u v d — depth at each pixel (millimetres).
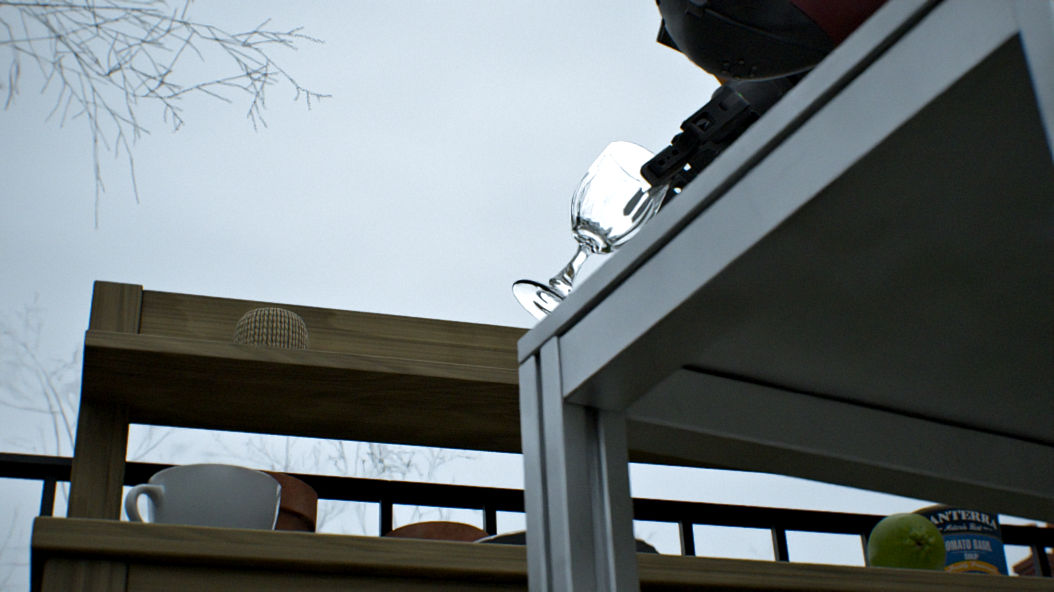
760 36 956
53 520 916
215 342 1393
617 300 702
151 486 1014
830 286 718
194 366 1401
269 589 948
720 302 649
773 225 598
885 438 833
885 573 1065
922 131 541
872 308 739
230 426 1523
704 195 647
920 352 785
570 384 728
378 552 965
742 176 630
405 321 1614
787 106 603
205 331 1540
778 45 967
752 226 612
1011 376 815
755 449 795
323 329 1580
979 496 870
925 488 855
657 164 1230
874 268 704
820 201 580
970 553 1261
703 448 791
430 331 1616
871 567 1065
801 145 592
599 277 719
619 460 733
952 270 709
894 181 569
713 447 790
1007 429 880
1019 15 491
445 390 1468
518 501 1621
